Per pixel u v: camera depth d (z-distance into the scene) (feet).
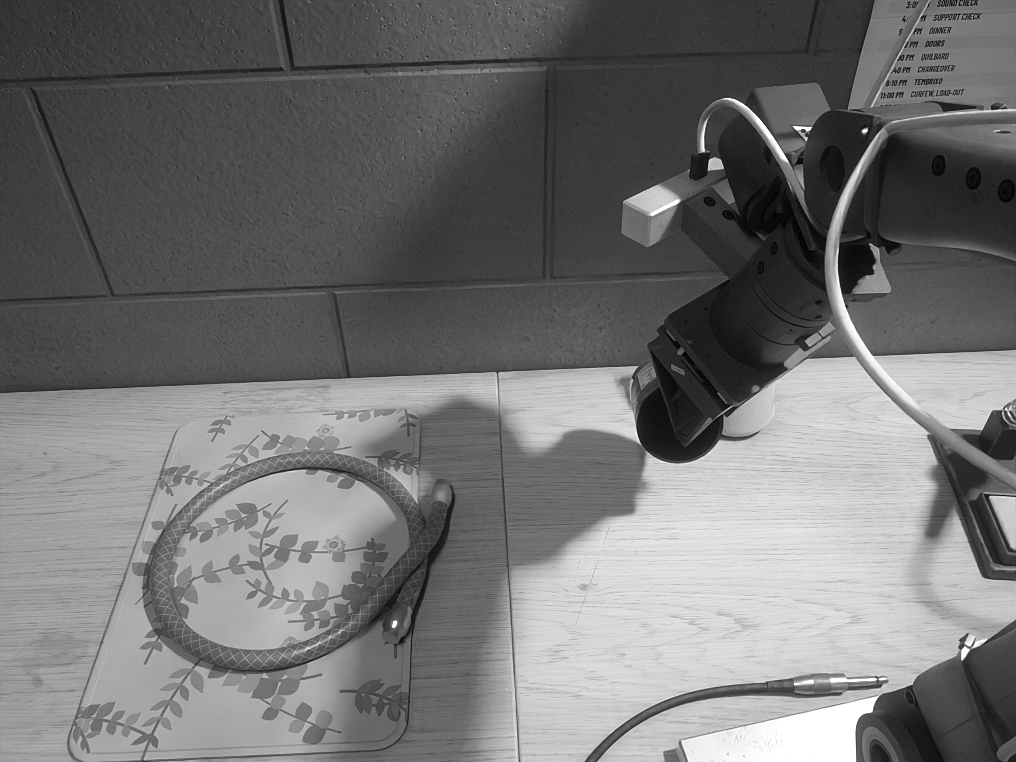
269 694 1.930
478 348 2.738
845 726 1.801
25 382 2.749
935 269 2.607
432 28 2.063
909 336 2.783
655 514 2.324
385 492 2.388
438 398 2.698
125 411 2.679
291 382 2.770
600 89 2.184
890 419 2.587
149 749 1.836
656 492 2.384
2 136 2.194
